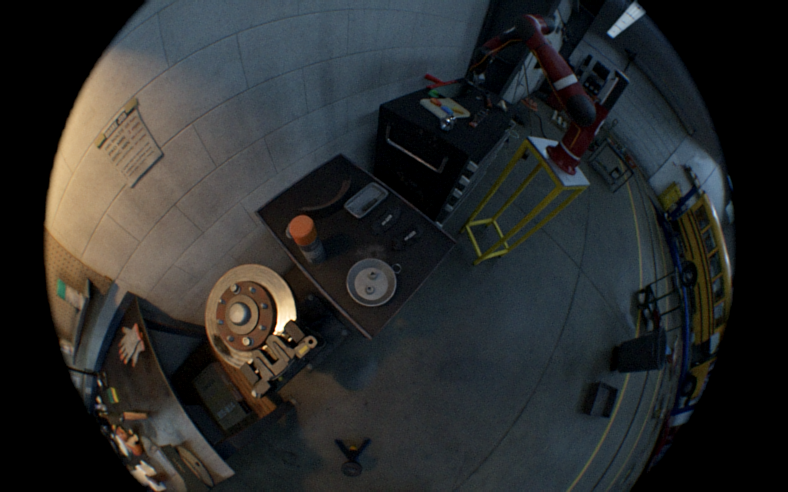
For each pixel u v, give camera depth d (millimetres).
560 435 976
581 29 2036
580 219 2130
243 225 827
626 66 2486
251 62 380
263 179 765
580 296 1627
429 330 1382
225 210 691
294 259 658
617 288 1743
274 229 710
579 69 4698
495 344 1372
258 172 719
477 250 1548
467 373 1265
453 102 891
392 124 864
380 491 788
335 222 750
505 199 2020
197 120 376
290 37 398
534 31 371
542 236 1880
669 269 2362
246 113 505
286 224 724
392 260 713
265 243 1039
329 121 825
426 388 1201
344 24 473
